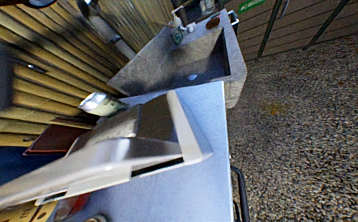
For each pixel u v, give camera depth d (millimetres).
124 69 390
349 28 766
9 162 150
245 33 918
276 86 885
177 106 90
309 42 907
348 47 805
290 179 530
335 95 657
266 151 644
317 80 762
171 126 78
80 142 141
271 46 987
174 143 59
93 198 142
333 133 560
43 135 146
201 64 633
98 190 147
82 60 364
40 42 277
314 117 638
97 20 352
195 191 93
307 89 757
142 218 99
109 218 114
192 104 168
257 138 711
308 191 485
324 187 476
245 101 930
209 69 554
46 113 280
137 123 99
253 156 656
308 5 690
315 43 906
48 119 281
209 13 862
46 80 282
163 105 102
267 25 835
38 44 276
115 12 493
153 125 89
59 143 152
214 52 618
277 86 879
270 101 840
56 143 150
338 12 702
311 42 900
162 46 657
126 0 551
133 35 578
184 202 91
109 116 214
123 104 232
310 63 870
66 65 320
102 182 75
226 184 86
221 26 496
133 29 583
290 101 762
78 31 353
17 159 157
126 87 392
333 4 667
